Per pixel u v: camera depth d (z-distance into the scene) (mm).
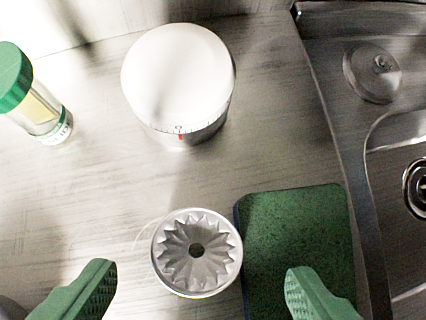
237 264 164
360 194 271
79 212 212
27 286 199
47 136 196
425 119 333
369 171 403
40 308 87
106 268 128
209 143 225
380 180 401
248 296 177
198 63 169
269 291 177
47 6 178
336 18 264
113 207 213
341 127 282
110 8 202
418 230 390
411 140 413
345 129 282
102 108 226
